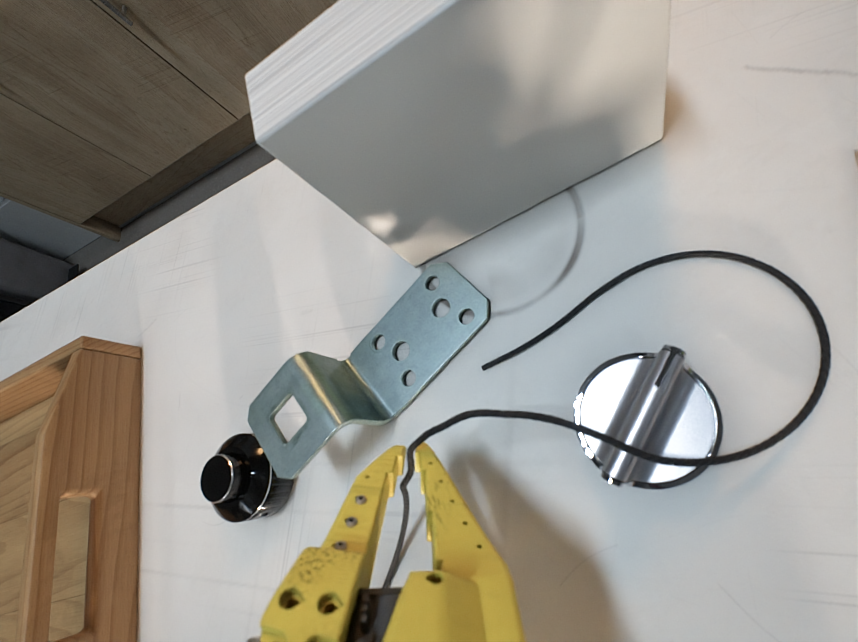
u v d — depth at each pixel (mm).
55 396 299
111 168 1495
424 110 162
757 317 183
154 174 1555
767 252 188
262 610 251
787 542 162
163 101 1309
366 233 287
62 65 1160
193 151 1576
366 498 154
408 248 241
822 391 166
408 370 244
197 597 274
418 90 154
